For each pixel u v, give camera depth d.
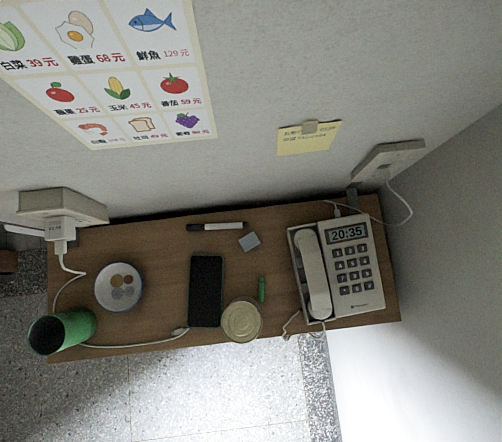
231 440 1.397
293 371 1.446
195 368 1.452
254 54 0.201
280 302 0.569
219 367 1.452
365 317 0.563
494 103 0.314
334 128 0.324
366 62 0.223
